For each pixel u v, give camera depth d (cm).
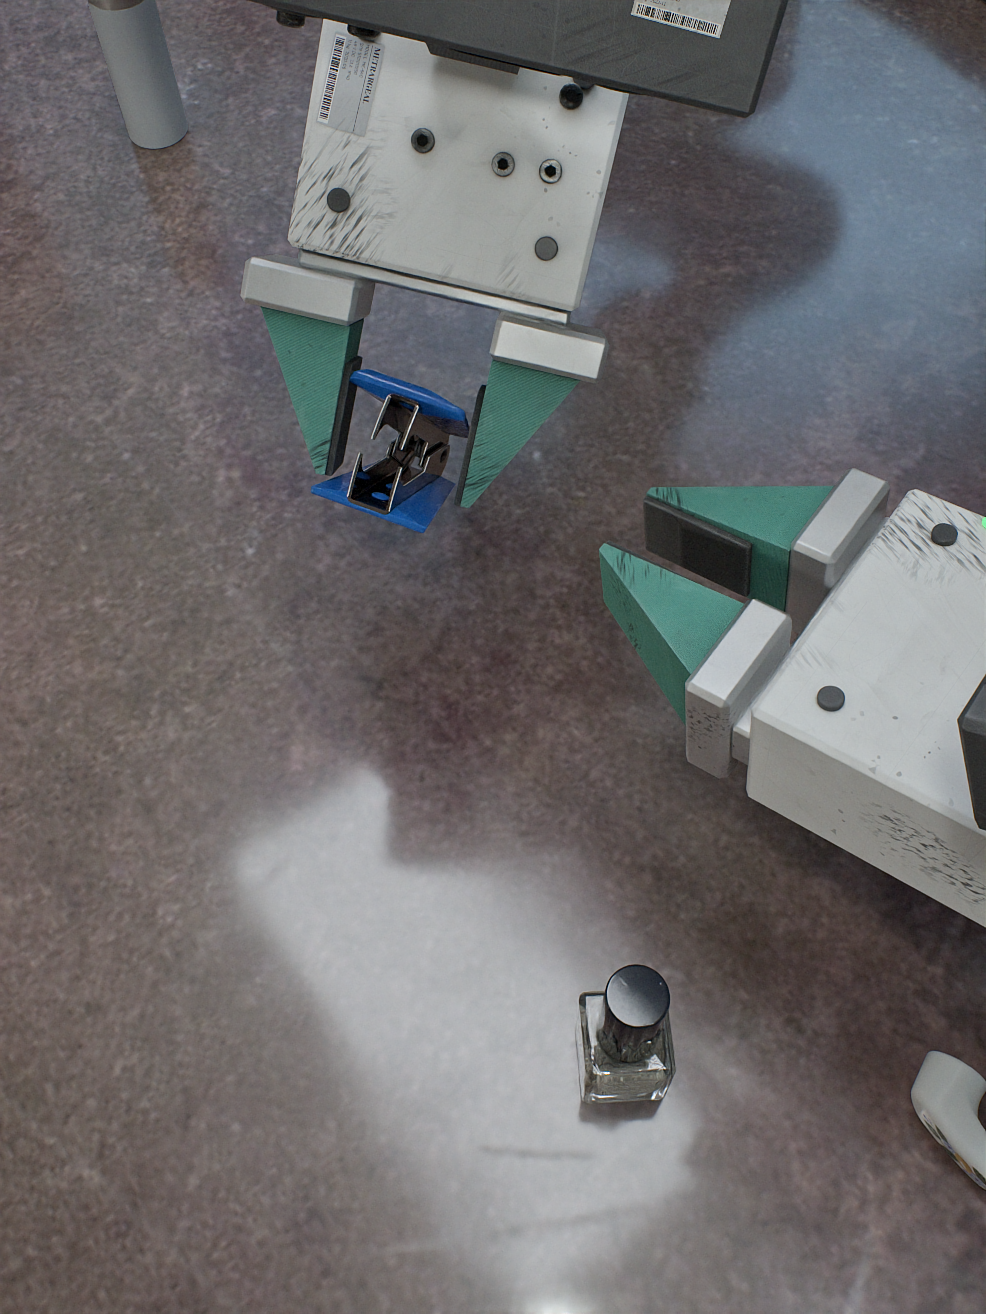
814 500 32.7
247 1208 36.8
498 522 48.7
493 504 49.1
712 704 29.4
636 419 51.1
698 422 50.9
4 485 50.2
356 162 32.8
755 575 33.5
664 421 51.0
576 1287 35.6
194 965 40.4
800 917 40.7
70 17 65.1
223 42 63.8
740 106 25.6
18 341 54.0
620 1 24.8
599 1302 35.4
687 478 49.6
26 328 54.3
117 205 58.0
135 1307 35.6
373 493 36.3
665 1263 35.8
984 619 29.2
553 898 41.2
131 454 50.8
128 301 55.0
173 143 59.9
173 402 52.1
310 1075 38.6
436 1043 39.0
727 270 55.1
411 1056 38.8
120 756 44.1
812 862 41.6
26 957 40.7
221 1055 39.0
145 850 42.4
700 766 32.1
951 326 53.2
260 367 52.9
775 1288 35.5
